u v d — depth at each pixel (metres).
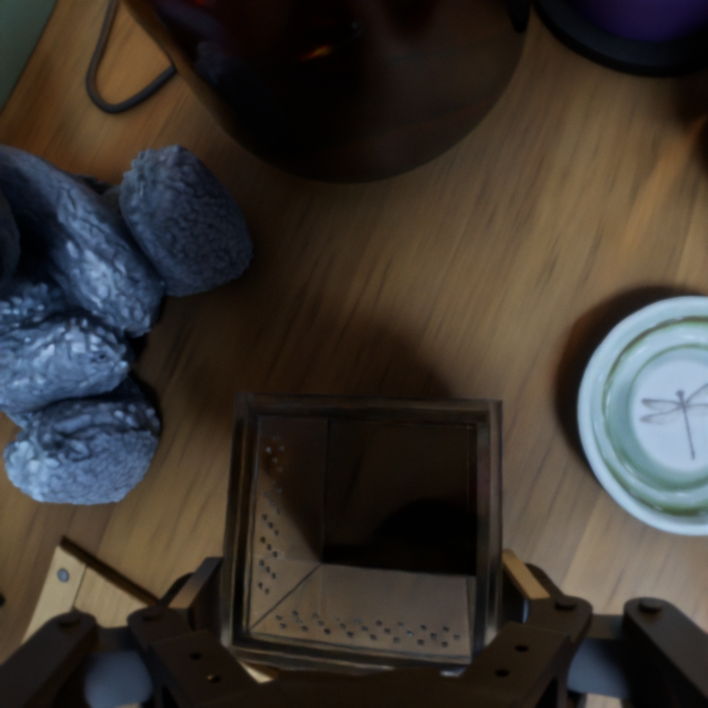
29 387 0.216
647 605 0.102
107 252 0.225
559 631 0.099
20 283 0.213
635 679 0.099
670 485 0.196
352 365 0.242
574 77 0.243
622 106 0.235
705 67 0.230
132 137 0.293
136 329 0.244
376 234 0.251
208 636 0.094
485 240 0.239
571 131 0.239
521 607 0.119
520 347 0.227
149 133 0.291
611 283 0.224
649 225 0.224
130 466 0.228
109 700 0.102
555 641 0.087
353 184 0.258
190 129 0.285
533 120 0.244
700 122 0.226
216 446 0.250
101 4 0.323
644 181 0.227
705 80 0.229
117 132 0.296
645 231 0.224
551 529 0.212
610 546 0.206
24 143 0.314
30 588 0.260
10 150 0.206
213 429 0.252
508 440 0.222
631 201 0.227
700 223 0.219
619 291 0.222
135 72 0.303
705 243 0.217
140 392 0.251
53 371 0.217
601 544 0.207
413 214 0.248
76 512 0.260
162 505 0.251
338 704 0.081
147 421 0.241
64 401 0.225
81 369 0.221
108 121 0.300
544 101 0.244
